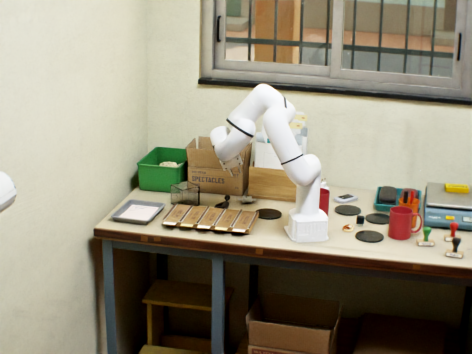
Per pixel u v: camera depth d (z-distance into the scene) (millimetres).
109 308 3008
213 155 3201
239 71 3397
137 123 3374
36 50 2406
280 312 3170
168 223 2883
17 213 2387
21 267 2440
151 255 3688
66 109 2668
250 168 3189
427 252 2743
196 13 3311
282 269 3564
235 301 3663
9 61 2248
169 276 3700
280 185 3182
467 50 3140
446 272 2642
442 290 3428
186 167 3322
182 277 3686
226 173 3221
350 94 3252
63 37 2584
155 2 3335
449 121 3211
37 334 2584
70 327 2853
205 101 3415
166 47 3383
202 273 3657
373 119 3279
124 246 2917
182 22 3336
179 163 3469
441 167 3273
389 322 3325
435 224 2940
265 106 2774
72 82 2693
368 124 3290
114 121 3113
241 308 3667
